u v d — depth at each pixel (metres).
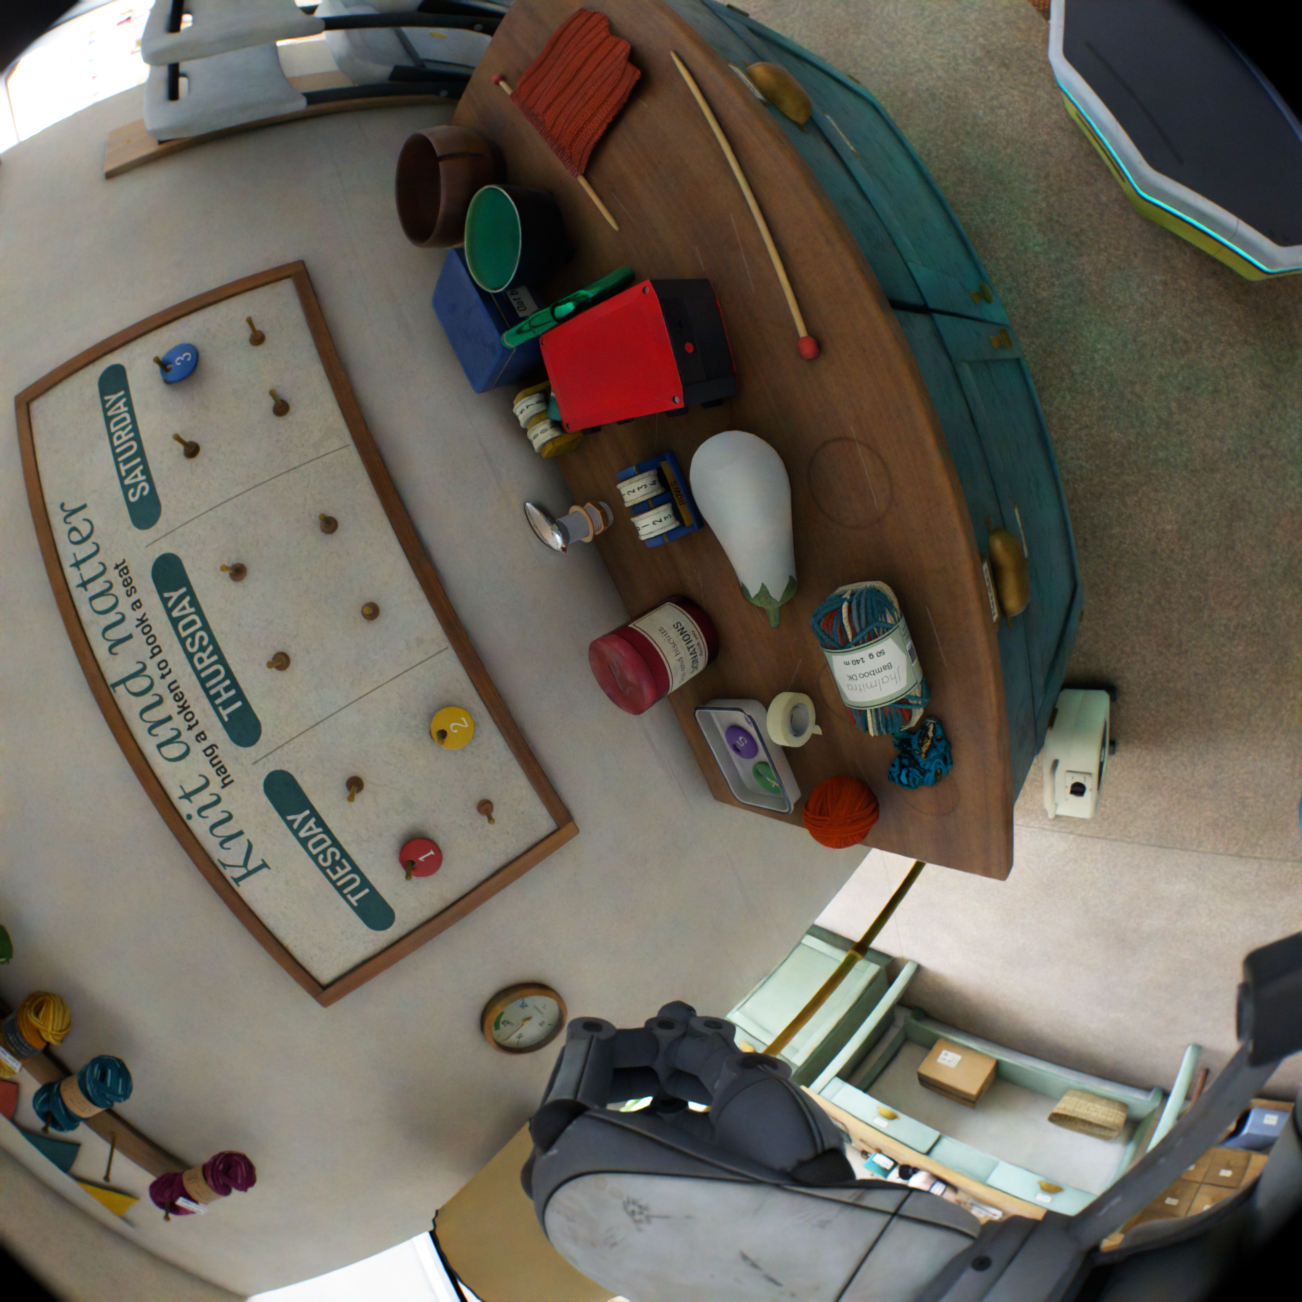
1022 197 0.456
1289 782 0.438
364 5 0.241
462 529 0.586
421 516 0.558
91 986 0.292
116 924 0.334
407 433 0.543
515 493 0.622
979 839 0.399
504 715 0.594
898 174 0.410
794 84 0.235
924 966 1.801
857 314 0.265
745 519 0.359
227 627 0.426
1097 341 0.524
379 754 0.518
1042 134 0.335
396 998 0.525
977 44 0.262
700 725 0.638
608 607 0.698
